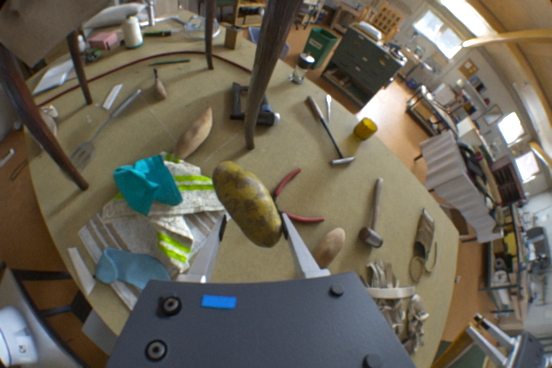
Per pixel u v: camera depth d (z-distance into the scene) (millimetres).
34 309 154
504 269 1620
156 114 439
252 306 58
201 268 93
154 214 310
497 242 1992
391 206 581
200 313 52
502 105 2502
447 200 1642
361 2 3345
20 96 72
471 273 1861
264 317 54
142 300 51
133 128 399
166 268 305
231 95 556
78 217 269
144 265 289
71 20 62
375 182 602
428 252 534
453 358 115
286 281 72
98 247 266
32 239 559
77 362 157
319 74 2412
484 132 3332
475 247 2185
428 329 417
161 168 329
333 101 736
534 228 2038
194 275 85
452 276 560
